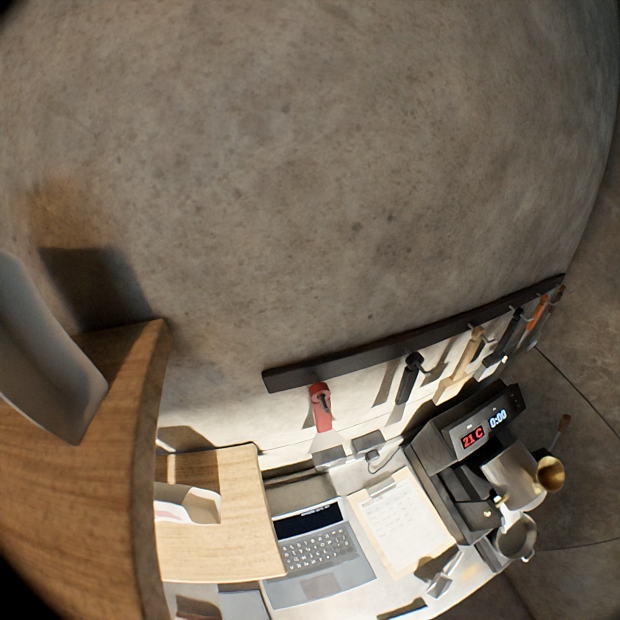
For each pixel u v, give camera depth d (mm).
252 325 210
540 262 385
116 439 75
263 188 148
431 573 320
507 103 165
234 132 119
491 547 328
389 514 493
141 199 115
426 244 234
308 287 210
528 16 101
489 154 196
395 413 356
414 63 125
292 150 140
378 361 298
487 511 318
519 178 231
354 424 457
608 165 312
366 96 133
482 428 449
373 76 125
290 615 211
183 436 279
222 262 166
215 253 160
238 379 245
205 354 208
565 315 525
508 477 353
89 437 68
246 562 171
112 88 66
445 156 182
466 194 215
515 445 400
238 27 79
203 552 166
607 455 319
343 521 461
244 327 208
